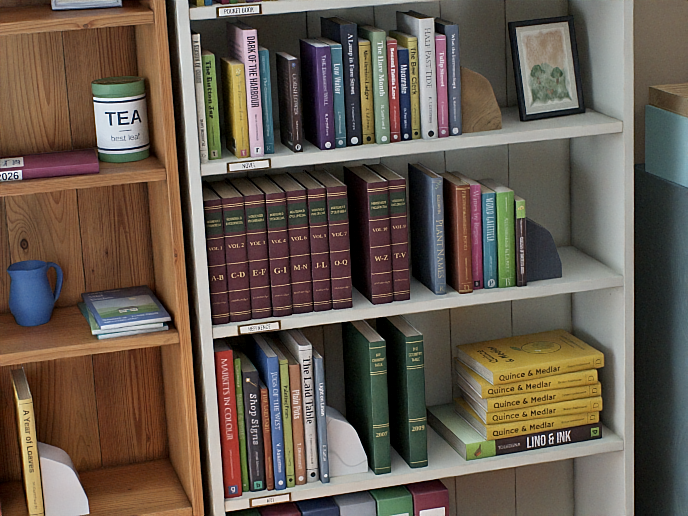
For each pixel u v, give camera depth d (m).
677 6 3.567
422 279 3.365
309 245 3.185
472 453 3.381
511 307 3.610
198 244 3.099
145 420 3.447
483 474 3.691
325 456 3.295
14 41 3.186
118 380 3.410
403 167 3.462
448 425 3.482
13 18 2.970
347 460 3.338
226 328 3.158
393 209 3.210
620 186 3.321
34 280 3.192
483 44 3.442
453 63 3.174
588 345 3.479
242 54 3.071
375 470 3.337
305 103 3.216
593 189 3.456
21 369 3.289
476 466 3.375
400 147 3.162
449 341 3.589
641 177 3.566
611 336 3.453
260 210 3.139
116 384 3.411
